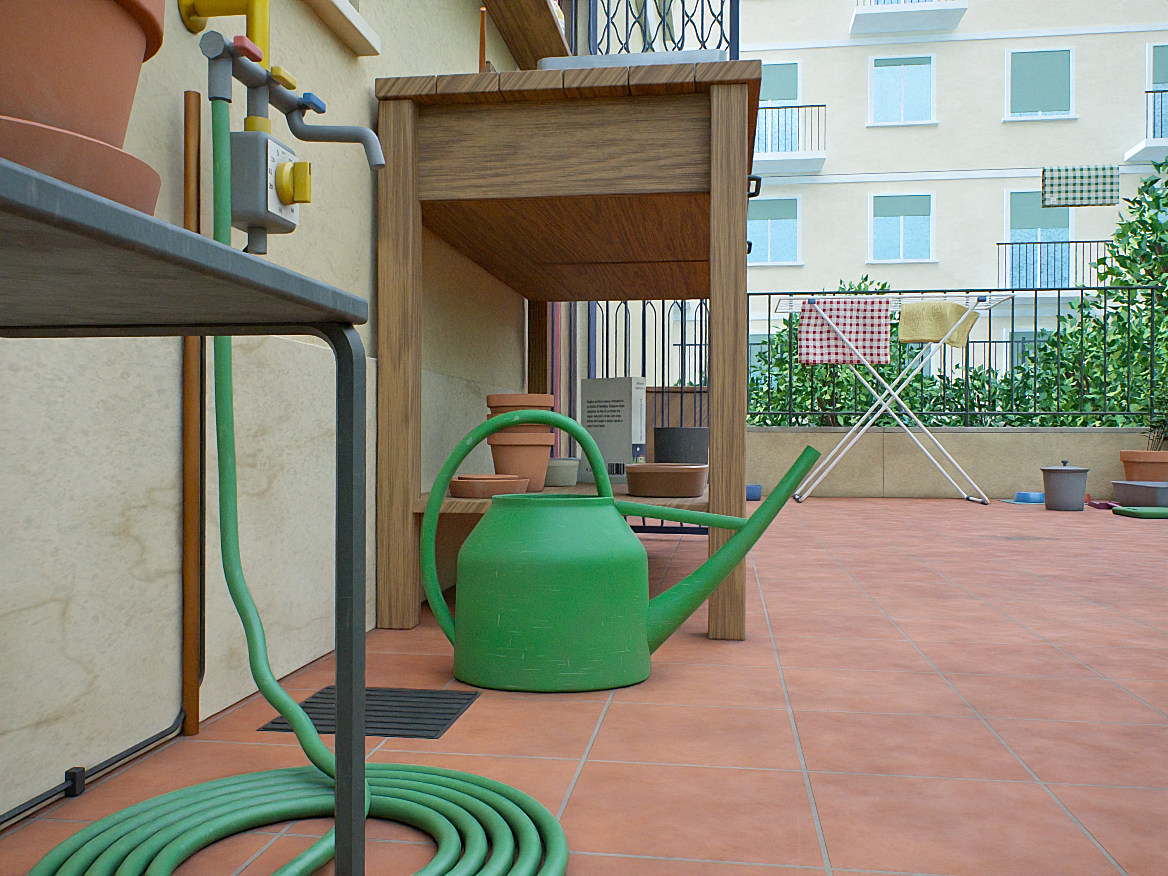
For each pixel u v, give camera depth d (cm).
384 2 158.0
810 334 449.8
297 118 106.1
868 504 442.9
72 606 81.0
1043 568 225.0
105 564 85.3
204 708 101.7
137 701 90.1
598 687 114.2
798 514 382.9
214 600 103.6
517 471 173.7
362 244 148.8
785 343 1374.2
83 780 81.0
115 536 86.7
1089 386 912.9
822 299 450.1
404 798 77.0
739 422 143.3
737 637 143.4
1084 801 80.1
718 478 143.7
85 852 66.1
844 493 497.8
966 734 98.2
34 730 76.6
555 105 150.4
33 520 76.4
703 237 180.9
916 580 205.1
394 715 103.3
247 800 75.7
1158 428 477.0
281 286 35.0
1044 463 484.4
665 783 83.9
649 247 190.5
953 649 137.9
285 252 122.7
